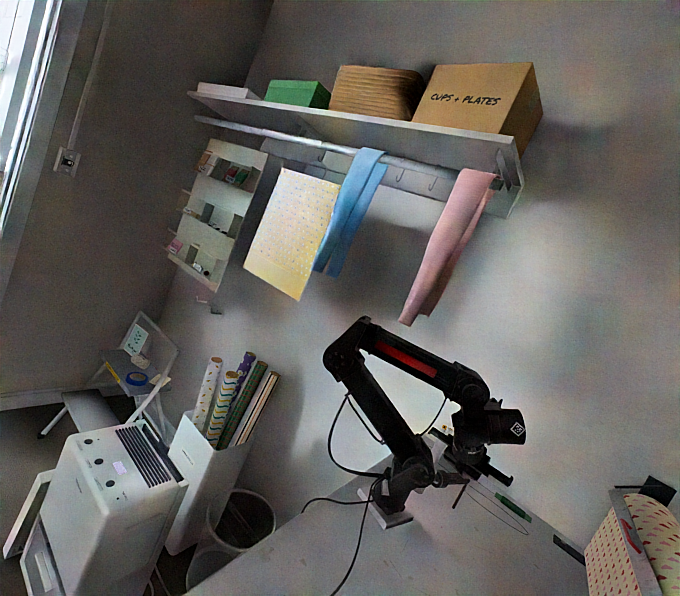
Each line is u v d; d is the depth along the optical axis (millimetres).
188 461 1313
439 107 932
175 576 1251
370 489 657
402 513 671
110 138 1505
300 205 1229
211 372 1276
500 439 602
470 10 1173
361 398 658
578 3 994
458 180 892
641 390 819
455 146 916
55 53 1278
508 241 1019
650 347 819
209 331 1760
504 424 602
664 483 782
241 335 1622
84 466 959
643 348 825
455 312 1082
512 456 948
